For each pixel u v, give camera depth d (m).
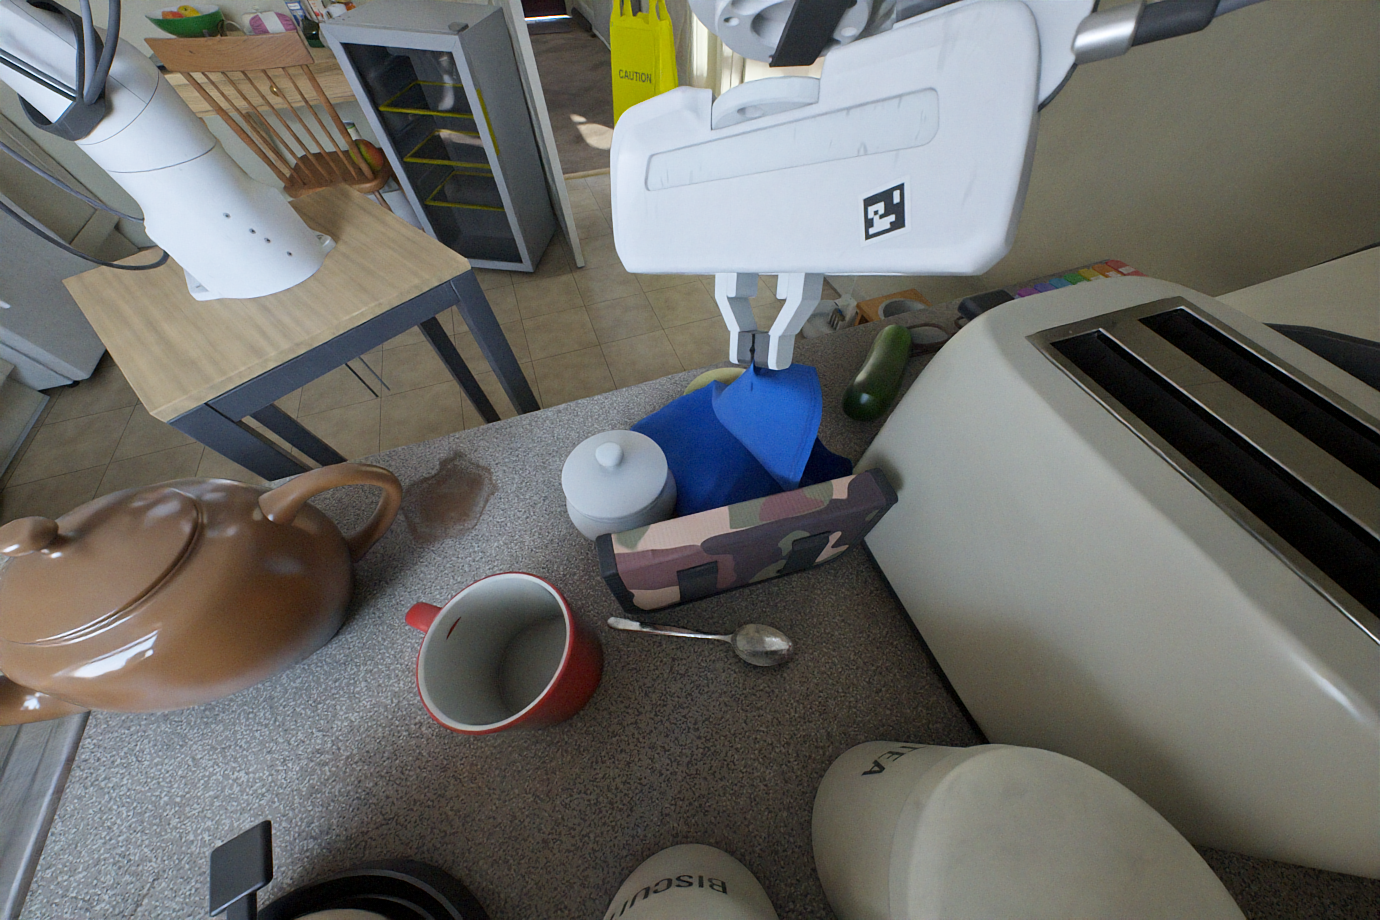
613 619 0.305
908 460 0.255
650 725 0.272
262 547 0.233
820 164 0.160
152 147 0.429
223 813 0.246
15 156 0.389
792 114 0.161
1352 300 0.238
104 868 0.233
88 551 0.197
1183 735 0.153
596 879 0.232
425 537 0.343
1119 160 0.966
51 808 0.245
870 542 0.319
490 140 1.614
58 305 1.604
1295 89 0.728
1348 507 0.146
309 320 0.524
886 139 0.146
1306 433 0.182
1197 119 0.840
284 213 0.547
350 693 0.281
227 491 0.243
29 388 1.580
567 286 2.049
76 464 1.460
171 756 0.261
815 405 0.229
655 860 0.222
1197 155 0.854
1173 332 0.214
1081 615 0.176
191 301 0.543
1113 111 0.950
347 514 0.354
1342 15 0.669
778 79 0.151
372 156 1.651
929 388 0.231
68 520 0.207
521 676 0.281
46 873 0.231
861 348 0.472
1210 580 0.137
